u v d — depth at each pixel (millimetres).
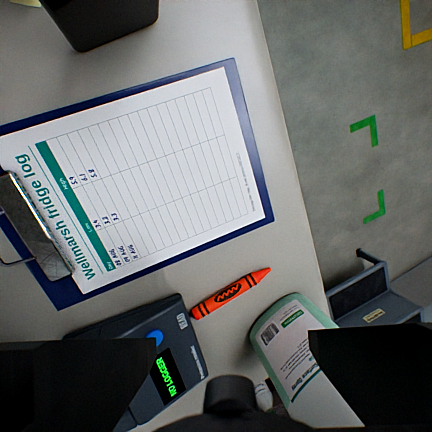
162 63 206
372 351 82
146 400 245
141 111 208
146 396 244
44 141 196
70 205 213
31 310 233
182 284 267
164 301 253
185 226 245
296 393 215
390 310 1278
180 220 242
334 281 1515
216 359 307
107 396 91
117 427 242
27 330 237
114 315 256
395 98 1280
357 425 174
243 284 272
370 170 1361
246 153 241
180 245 249
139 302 259
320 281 321
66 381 73
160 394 252
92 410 83
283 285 303
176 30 203
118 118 205
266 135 246
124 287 250
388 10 1145
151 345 128
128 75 202
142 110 208
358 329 89
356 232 1455
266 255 285
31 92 189
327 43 1112
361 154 1318
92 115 199
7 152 191
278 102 244
